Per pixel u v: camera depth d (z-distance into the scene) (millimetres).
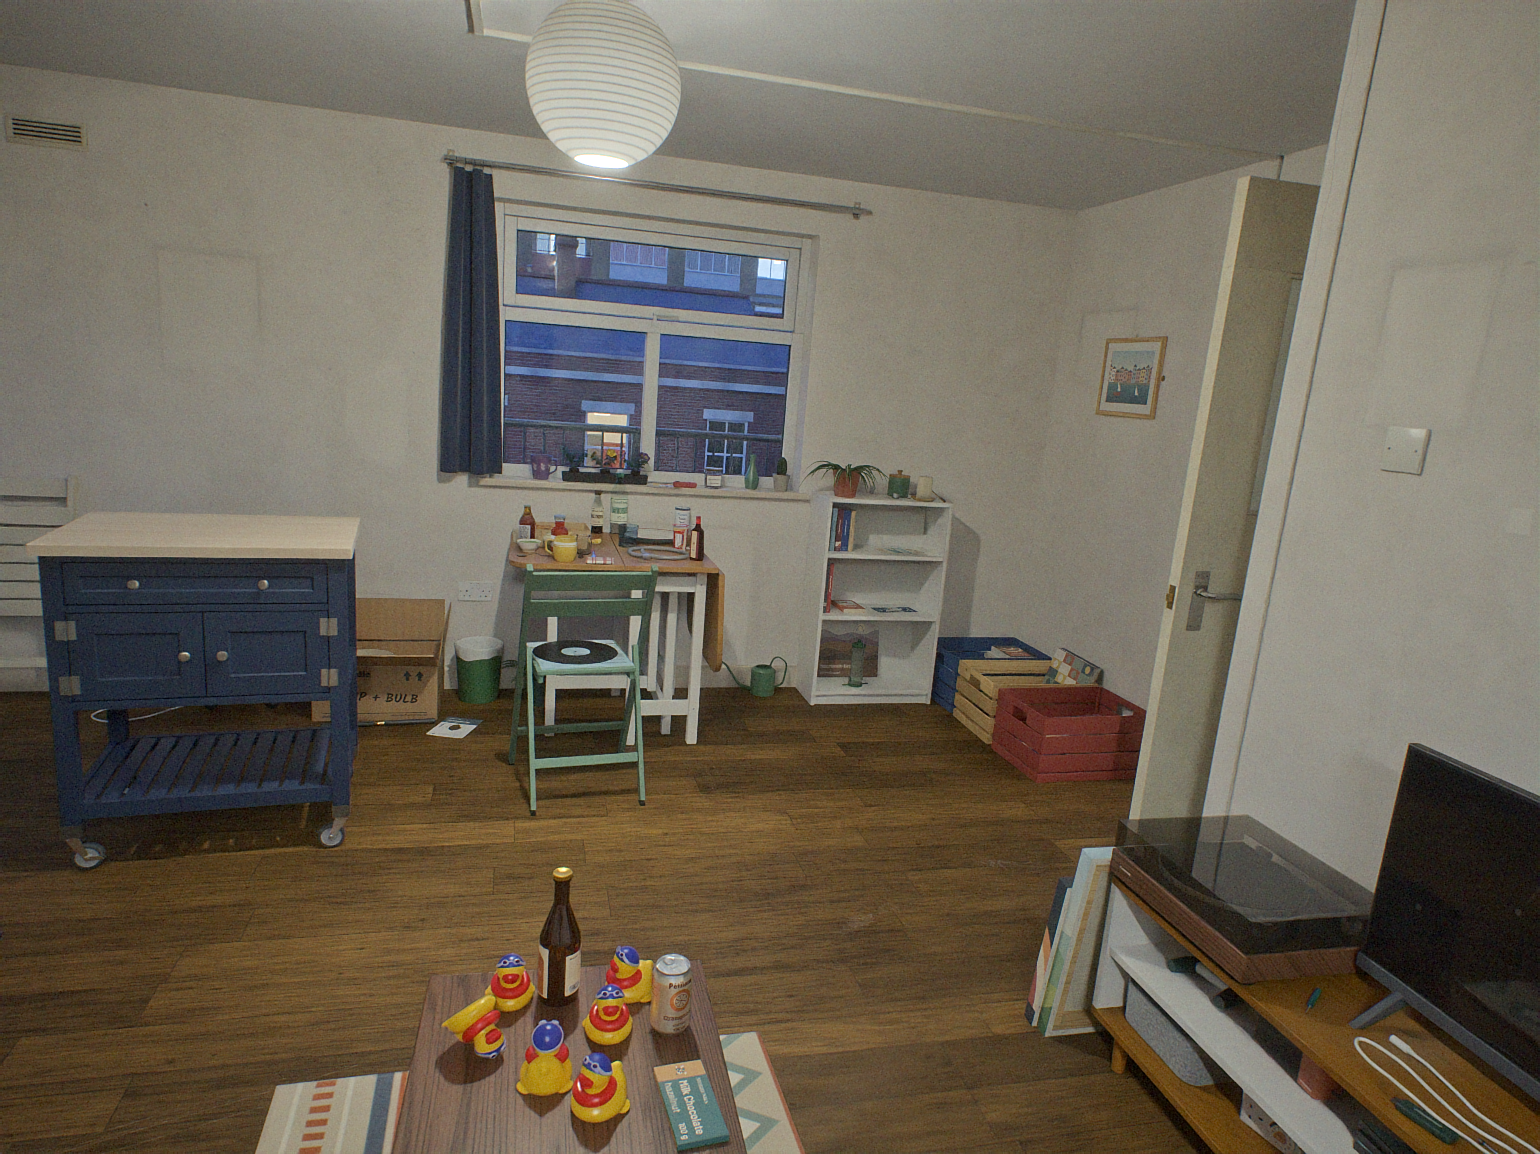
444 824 3077
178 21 2827
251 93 3582
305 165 3754
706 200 4137
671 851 3016
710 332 4393
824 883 2895
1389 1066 1576
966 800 3566
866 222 4321
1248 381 2335
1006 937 2683
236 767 2918
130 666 2586
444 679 4313
